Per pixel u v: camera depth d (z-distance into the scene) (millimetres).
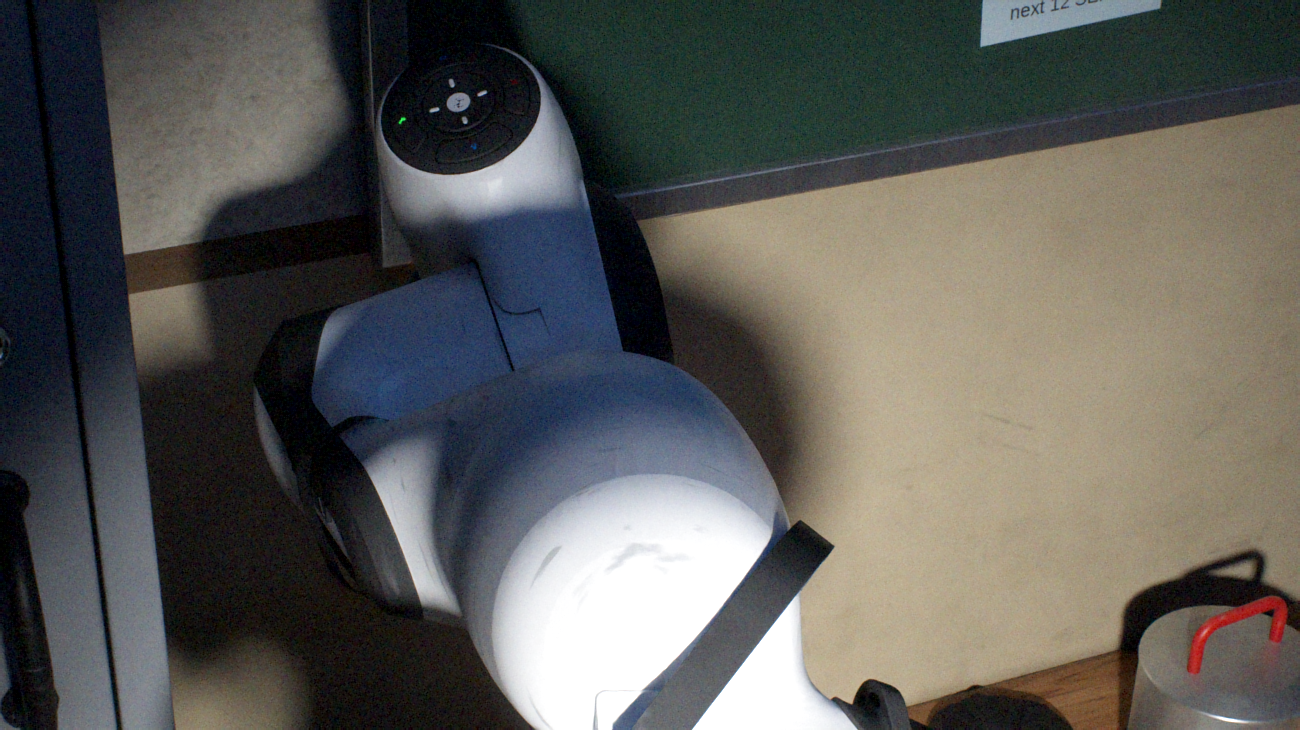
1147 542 1714
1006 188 1495
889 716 655
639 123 1339
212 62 1232
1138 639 1763
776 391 1500
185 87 1233
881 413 1546
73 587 817
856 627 1635
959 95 1423
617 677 650
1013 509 1640
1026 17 1412
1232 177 1570
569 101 1314
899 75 1397
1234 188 1575
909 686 1686
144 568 826
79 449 792
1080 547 1687
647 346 972
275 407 952
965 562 1647
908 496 1593
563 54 1297
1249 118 1550
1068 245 1540
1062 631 1724
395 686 1492
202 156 1257
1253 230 1602
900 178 1456
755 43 1345
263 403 966
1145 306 1596
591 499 660
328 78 1264
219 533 1380
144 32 1209
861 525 1588
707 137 1363
